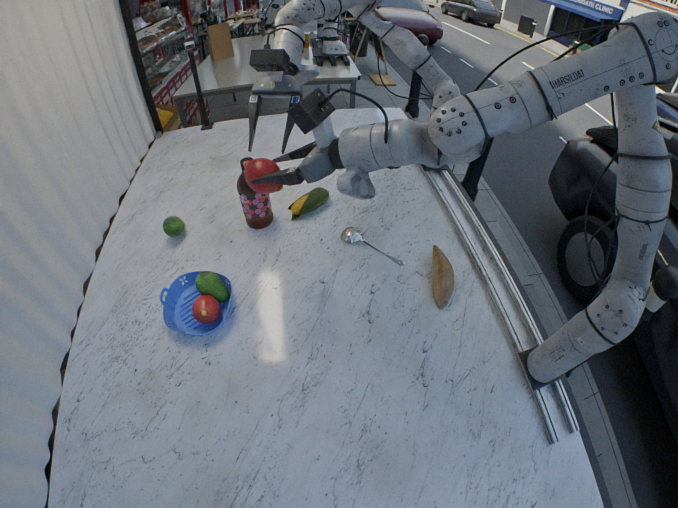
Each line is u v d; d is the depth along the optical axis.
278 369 0.636
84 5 0.599
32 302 0.500
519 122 0.317
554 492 0.423
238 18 4.126
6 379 0.361
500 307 0.726
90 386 0.547
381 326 0.715
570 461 0.464
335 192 1.033
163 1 5.432
